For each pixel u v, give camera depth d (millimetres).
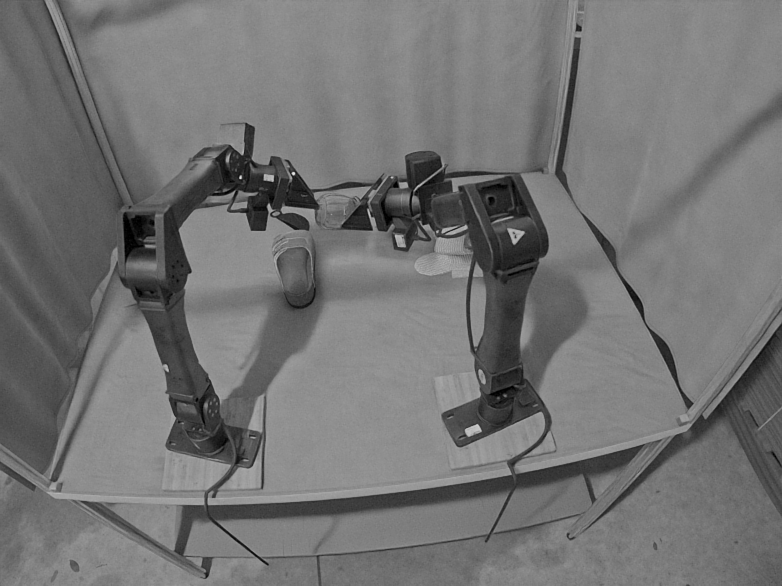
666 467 1567
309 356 1002
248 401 916
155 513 1566
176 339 683
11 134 816
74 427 886
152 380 973
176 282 642
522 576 1365
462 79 1241
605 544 1401
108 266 1233
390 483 799
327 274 1171
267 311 1098
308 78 1178
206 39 1055
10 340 772
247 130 859
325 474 817
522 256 609
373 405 912
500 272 617
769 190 587
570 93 1385
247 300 1126
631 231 1038
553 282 1109
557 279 1115
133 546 1464
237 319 1085
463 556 1438
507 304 666
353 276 1161
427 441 852
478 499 1363
